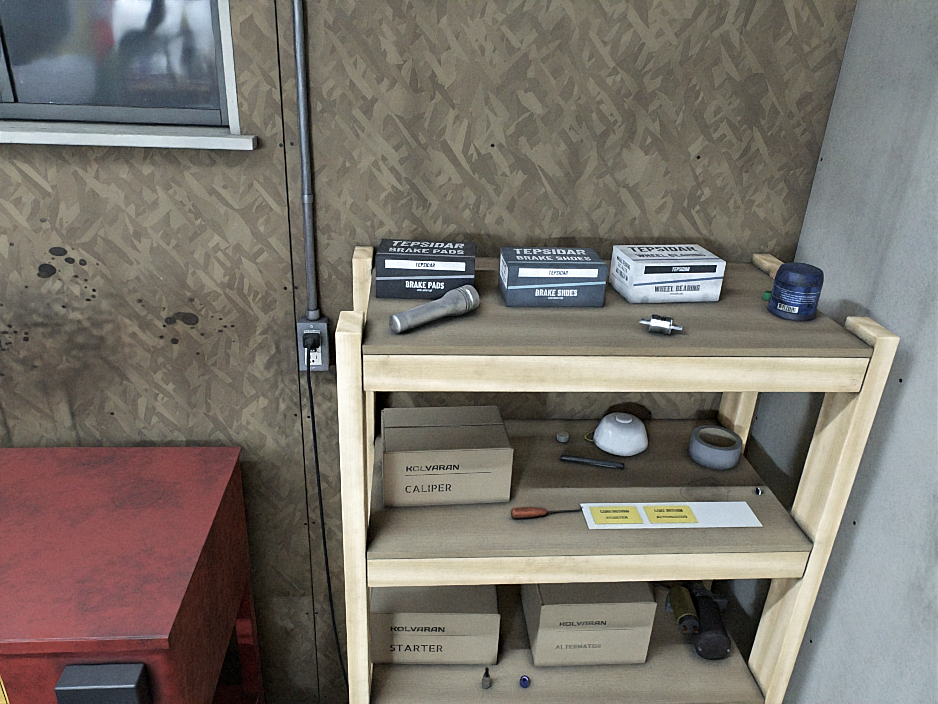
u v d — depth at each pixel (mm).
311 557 1777
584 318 1188
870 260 1283
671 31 1324
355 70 1312
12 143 1321
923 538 1148
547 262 1213
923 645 1146
